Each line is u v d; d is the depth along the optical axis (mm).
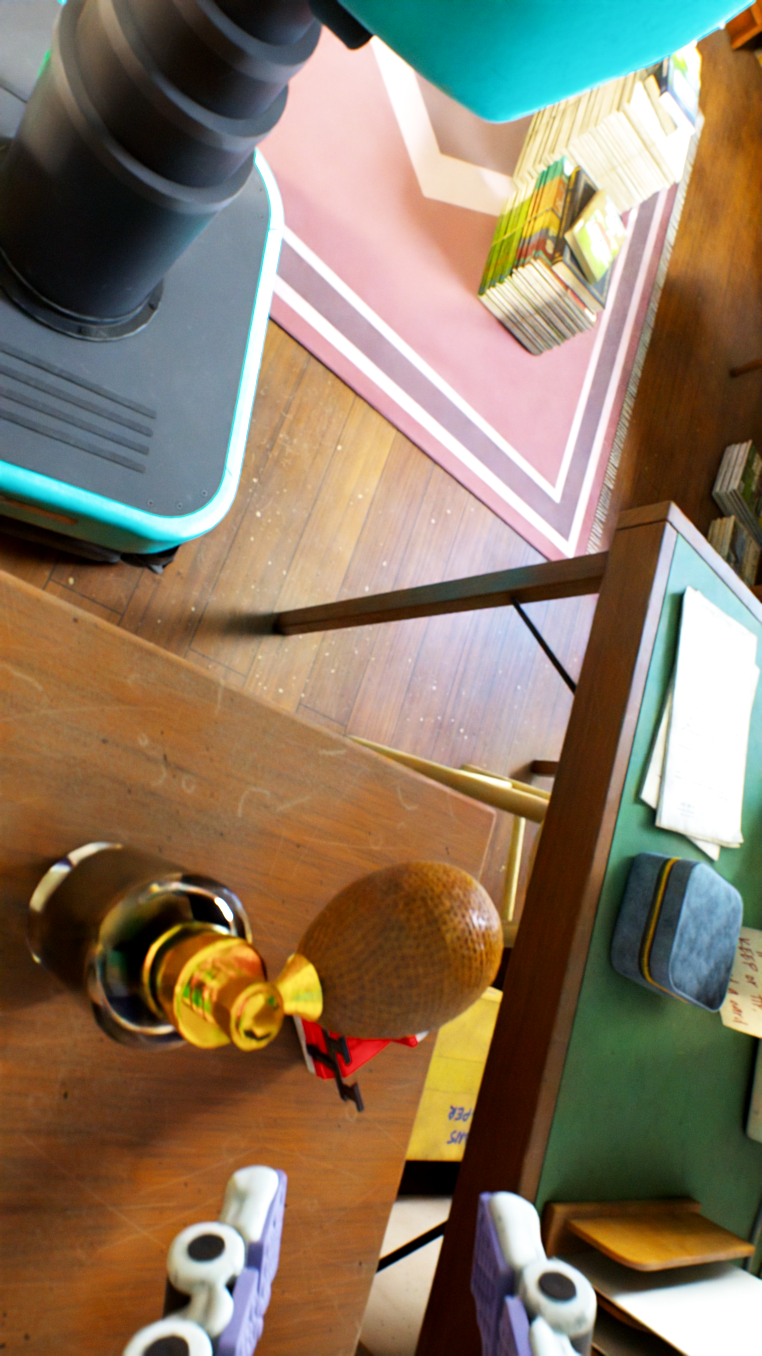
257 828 287
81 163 563
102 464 772
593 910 551
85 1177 241
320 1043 284
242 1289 137
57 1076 237
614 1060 563
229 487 870
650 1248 496
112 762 251
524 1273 147
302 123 1244
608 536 1824
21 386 722
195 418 843
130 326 790
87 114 529
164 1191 258
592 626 651
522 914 577
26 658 234
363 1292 314
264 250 911
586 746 600
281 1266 288
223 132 522
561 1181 516
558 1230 496
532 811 996
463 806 363
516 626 1580
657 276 2022
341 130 1299
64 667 242
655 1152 597
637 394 1934
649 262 1986
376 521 1331
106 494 774
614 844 572
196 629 1094
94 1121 244
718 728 681
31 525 850
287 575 1202
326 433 1263
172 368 827
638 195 1539
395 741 1344
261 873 288
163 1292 257
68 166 573
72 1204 238
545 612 1648
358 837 320
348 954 173
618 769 579
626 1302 457
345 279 1295
